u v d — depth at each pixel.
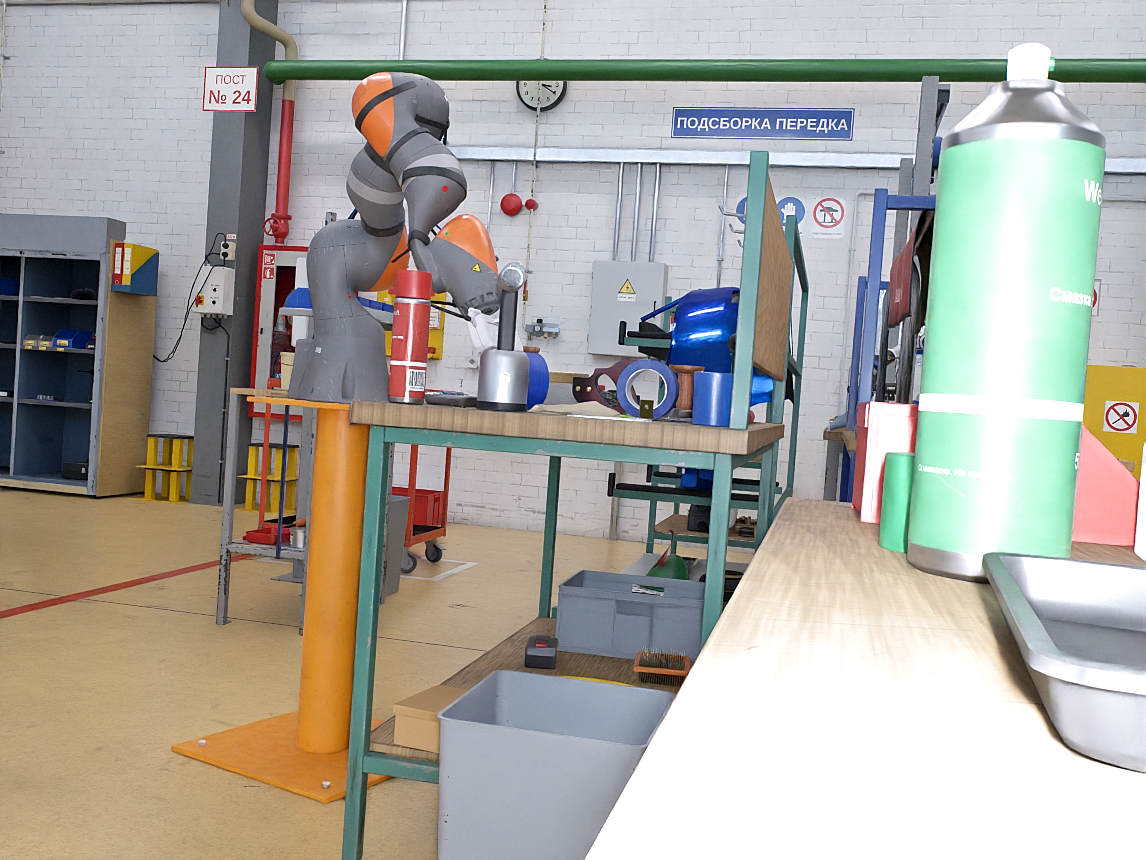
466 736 1.542
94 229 7.287
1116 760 0.210
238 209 7.410
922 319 3.111
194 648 3.613
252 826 2.226
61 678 3.165
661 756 0.202
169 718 2.873
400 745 2.012
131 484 7.704
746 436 1.790
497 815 1.538
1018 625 0.243
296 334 4.928
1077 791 0.199
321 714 2.644
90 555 5.213
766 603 0.370
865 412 0.690
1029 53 0.465
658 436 1.824
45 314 7.730
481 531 7.133
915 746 0.219
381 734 2.068
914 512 0.478
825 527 0.633
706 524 5.336
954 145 0.465
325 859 2.097
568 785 1.511
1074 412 0.452
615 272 7.006
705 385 1.967
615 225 7.120
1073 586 0.368
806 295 5.023
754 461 5.230
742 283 1.812
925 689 0.267
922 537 0.470
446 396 2.123
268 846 2.137
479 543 6.568
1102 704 0.206
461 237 2.231
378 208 2.507
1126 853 0.171
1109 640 0.334
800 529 0.612
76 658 3.389
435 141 2.317
